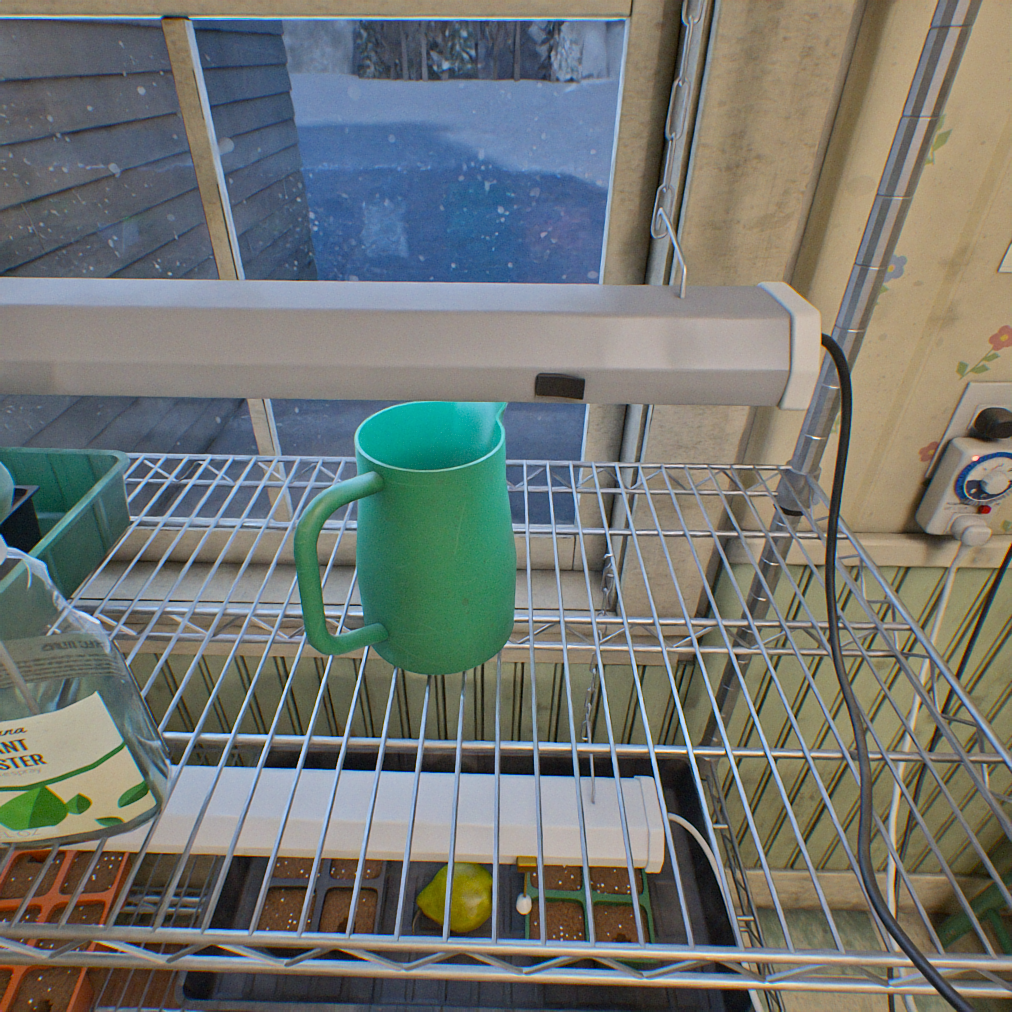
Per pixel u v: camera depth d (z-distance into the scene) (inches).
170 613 18.68
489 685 37.54
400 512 14.05
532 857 22.80
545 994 26.09
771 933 50.31
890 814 28.68
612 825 22.86
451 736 40.41
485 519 14.61
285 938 11.67
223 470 24.64
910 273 24.12
